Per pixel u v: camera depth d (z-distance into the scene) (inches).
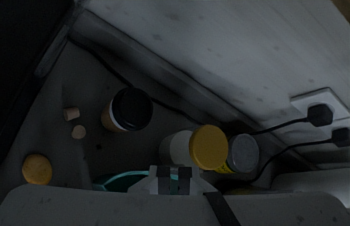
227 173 25.24
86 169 19.09
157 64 21.01
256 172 27.08
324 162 27.53
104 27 19.28
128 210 5.92
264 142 26.34
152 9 17.12
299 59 16.44
